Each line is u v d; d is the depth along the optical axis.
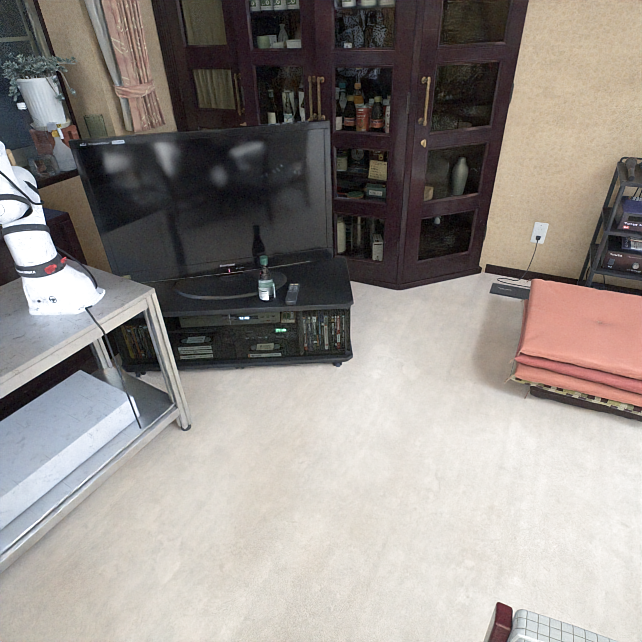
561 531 1.385
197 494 1.535
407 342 2.200
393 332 2.272
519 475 1.555
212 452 1.682
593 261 2.199
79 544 1.402
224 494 1.532
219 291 1.910
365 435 1.725
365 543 1.374
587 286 2.177
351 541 1.381
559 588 1.250
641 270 2.050
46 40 2.226
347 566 1.319
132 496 1.537
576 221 2.384
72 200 2.239
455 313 2.396
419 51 1.932
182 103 2.630
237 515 1.466
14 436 1.449
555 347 1.679
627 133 2.093
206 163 1.690
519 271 2.652
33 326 1.269
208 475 1.598
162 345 1.528
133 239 1.790
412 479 1.556
